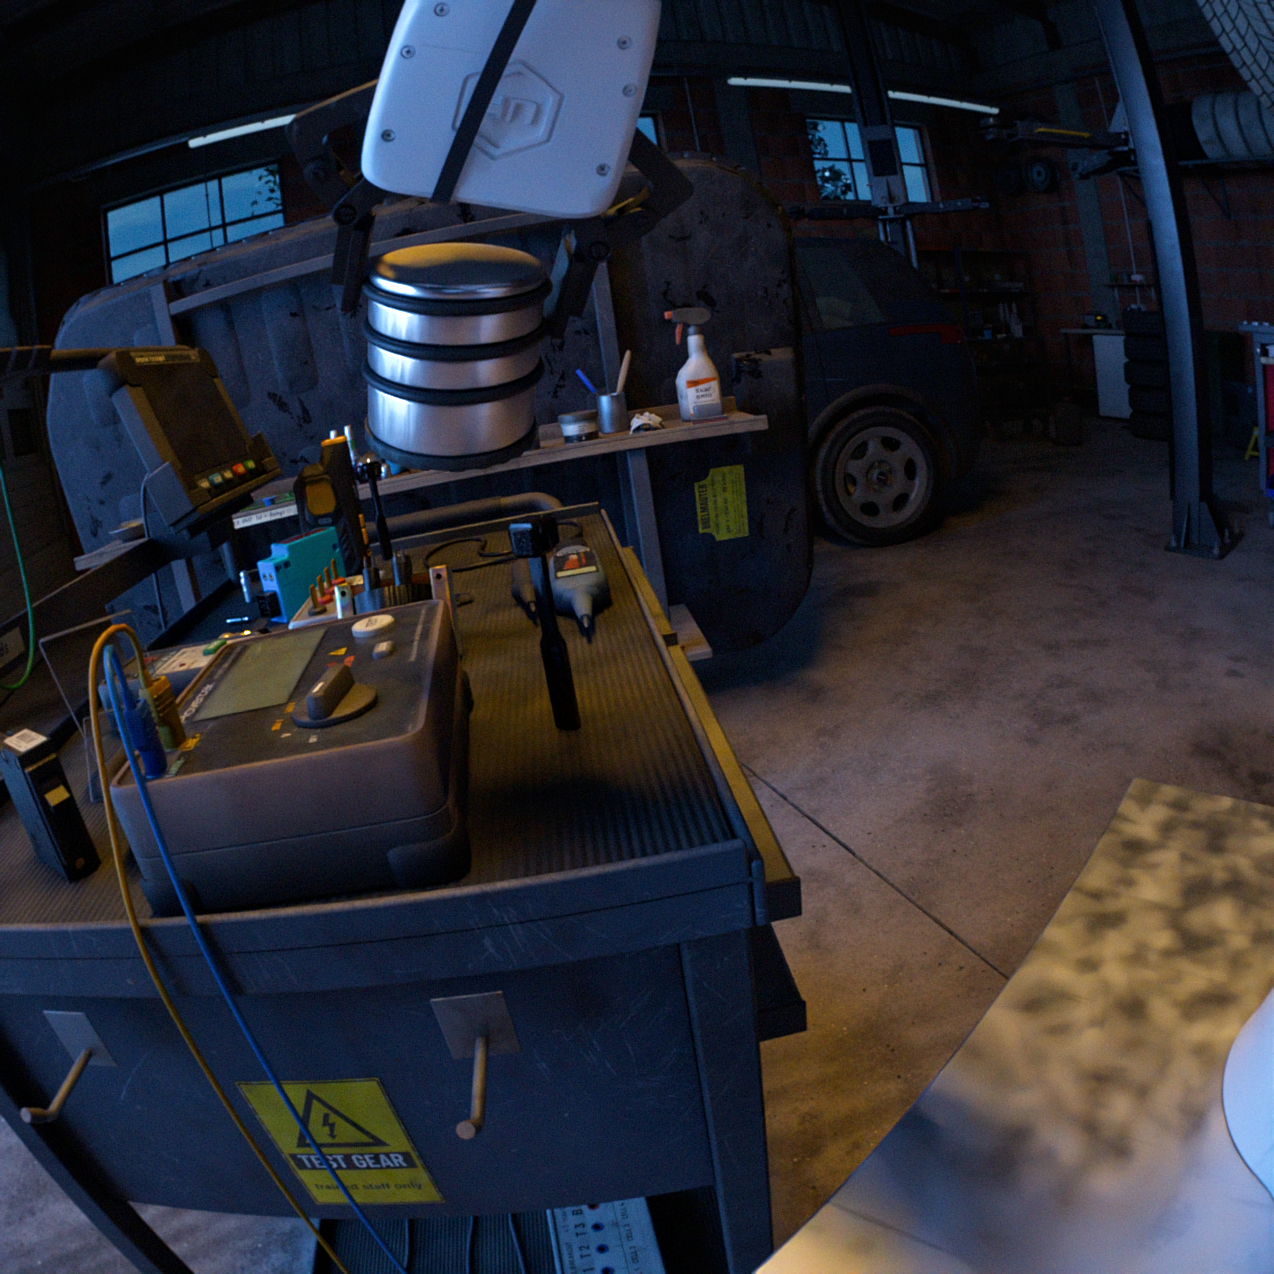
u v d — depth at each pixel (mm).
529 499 1148
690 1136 417
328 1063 377
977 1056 311
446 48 243
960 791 1885
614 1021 382
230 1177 406
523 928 332
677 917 337
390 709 373
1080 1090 275
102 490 1952
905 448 3793
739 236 1887
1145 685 2171
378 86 256
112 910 351
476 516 1145
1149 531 3580
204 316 1786
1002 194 8029
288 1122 390
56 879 382
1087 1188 228
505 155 281
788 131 7141
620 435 1850
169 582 2110
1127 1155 235
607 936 337
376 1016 369
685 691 506
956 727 2179
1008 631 2731
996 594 3090
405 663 430
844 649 2821
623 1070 394
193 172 5478
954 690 2389
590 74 260
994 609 2945
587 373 2016
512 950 335
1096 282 7254
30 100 4581
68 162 4981
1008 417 6360
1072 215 7214
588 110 271
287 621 817
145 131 5177
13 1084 365
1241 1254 166
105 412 1848
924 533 4059
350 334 1877
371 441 359
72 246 5255
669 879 331
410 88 253
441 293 305
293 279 1789
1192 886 369
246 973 328
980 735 2112
